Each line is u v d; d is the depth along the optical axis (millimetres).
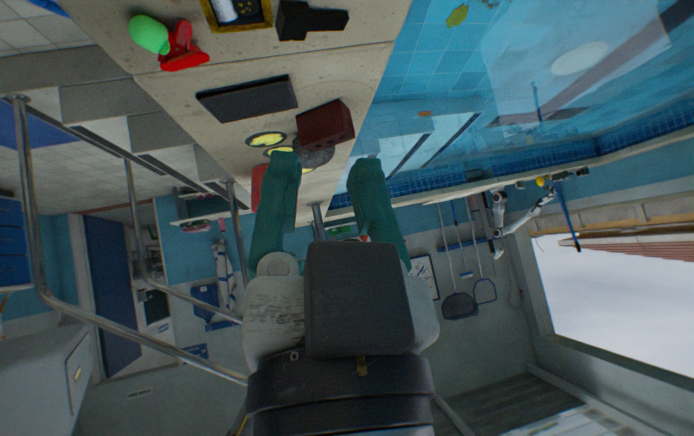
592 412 3170
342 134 487
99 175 2862
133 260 5327
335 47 356
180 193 4012
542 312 4155
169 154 1422
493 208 3209
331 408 92
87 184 3021
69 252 3788
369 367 97
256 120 493
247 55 336
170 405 3718
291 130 562
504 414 3472
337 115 477
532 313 4182
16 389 243
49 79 1336
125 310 4560
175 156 1460
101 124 1377
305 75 397
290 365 99
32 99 1380
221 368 1305
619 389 3104
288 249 4082
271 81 389
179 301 3863
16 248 2649
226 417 3770
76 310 1268
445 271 4280
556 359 3899
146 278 2067
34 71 1333
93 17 250
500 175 2464
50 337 388
